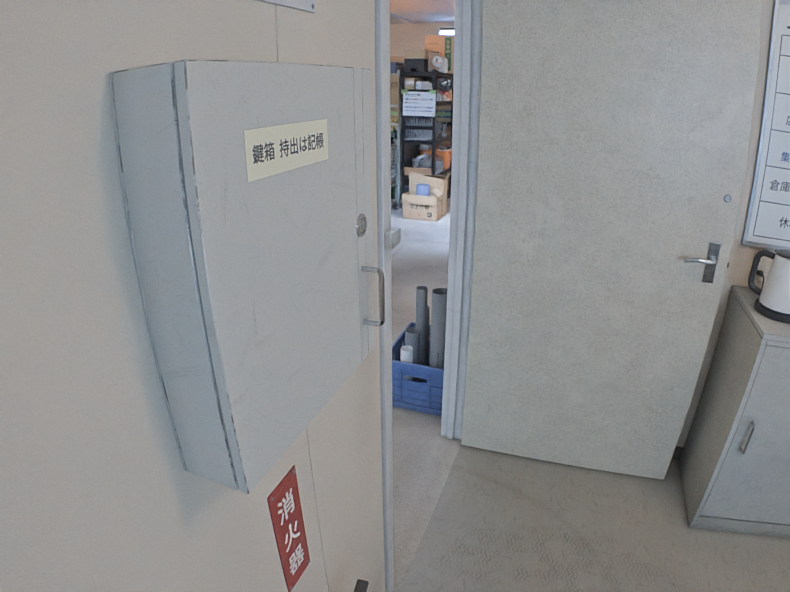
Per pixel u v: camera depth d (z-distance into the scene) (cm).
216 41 46.2
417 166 648.5
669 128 149.7
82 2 30.9
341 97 55.3
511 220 181.0
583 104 157.0
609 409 194.9
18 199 29.7
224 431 45.4
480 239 187.9
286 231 48.8
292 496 75.3
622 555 163.7
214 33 45.6
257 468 49.0
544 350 195.6
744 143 141.8
